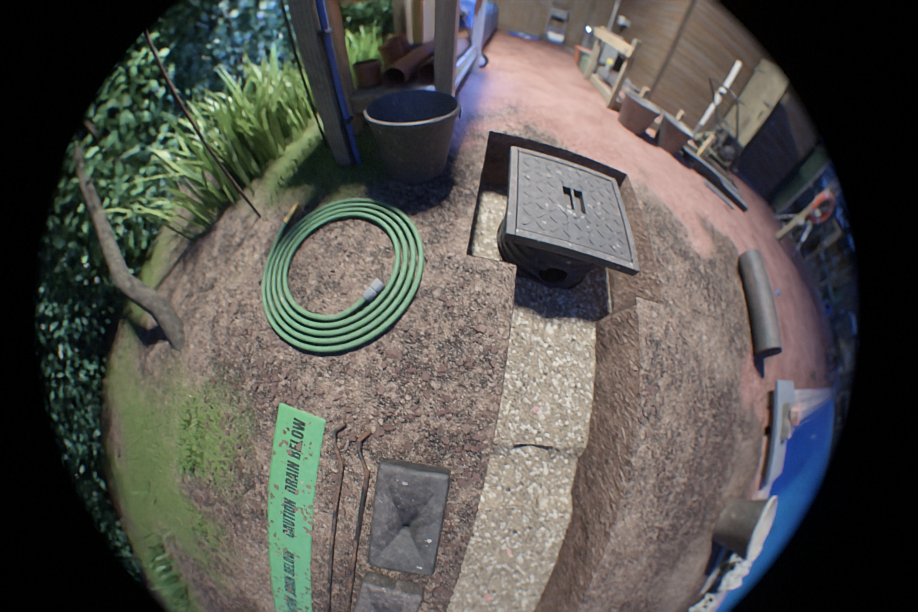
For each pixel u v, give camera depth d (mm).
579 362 877
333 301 648
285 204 777
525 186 822
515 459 791
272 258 671
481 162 863
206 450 461
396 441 534
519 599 500
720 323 667
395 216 727
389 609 296
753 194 1455
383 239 719
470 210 767
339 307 643
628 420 584
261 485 455
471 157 870
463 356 610
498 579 573
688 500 423
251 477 457
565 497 715
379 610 291
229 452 474
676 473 475
